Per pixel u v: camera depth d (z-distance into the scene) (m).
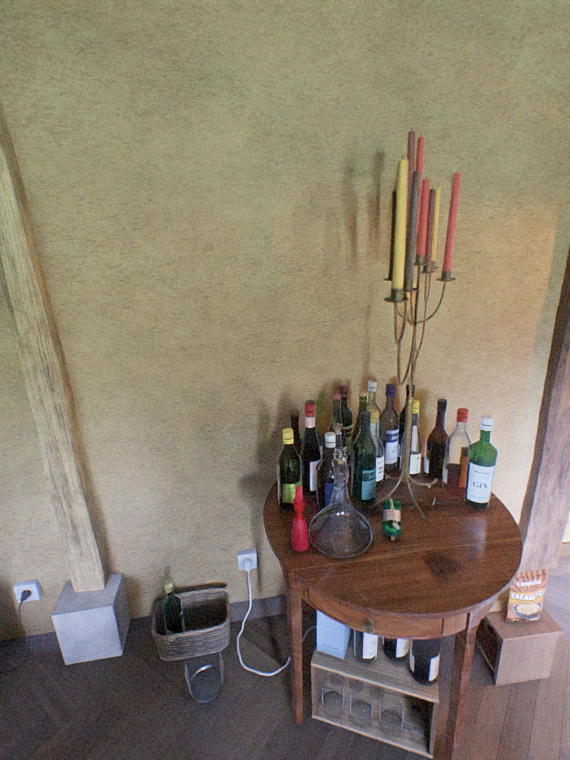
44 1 1.169
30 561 1.720
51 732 1.481
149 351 1.514
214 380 1.585
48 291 1.396
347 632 1.431
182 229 1.399
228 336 1.538
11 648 1.784
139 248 1.398
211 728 1.466
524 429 1.869
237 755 1.391
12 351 1.446
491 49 1.364
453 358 1.703
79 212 1.340
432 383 1.726
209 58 1.260
